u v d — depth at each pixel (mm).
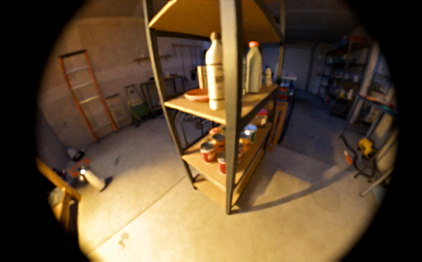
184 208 723
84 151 1294
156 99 2605
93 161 1107
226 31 149
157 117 2335
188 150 669
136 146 1434
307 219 521
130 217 600
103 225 480
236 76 183
